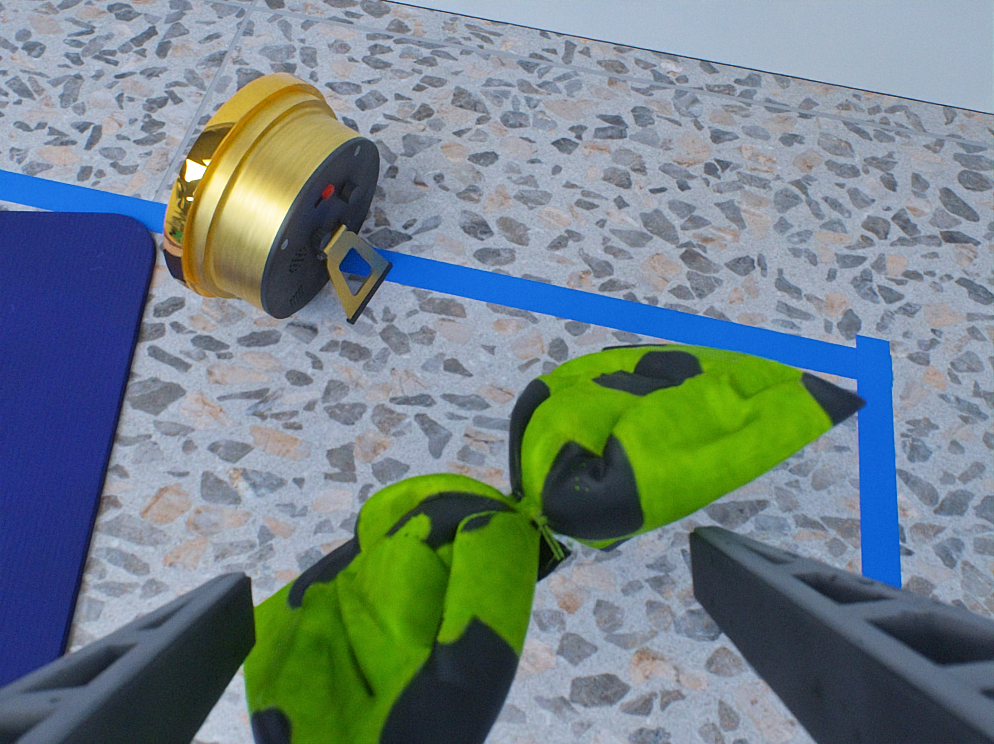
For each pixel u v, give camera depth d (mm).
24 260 255
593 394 102
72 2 316
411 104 303
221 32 314
